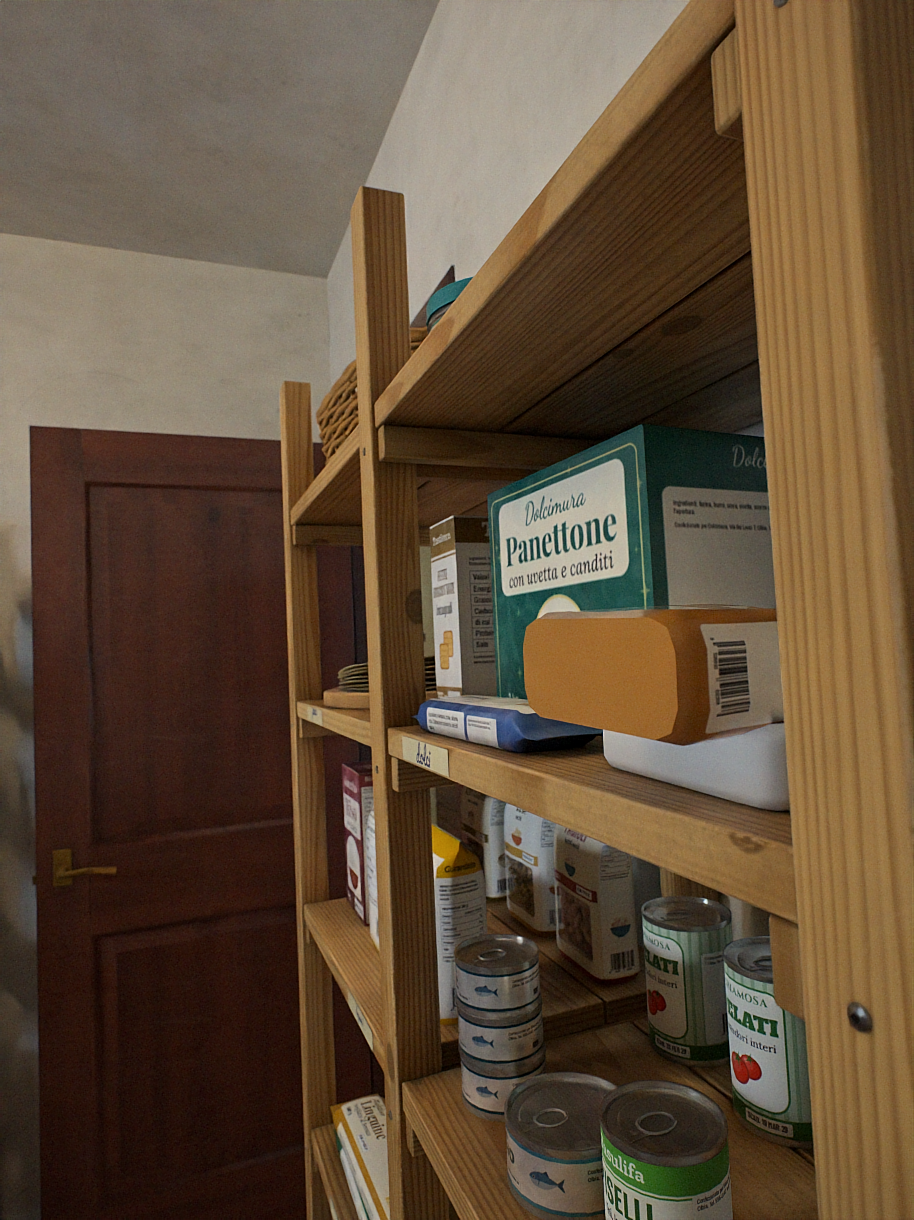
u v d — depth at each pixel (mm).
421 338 730
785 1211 440
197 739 1905
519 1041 540
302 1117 1936
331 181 1881
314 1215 1006
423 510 987
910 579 175
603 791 305
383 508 619
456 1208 478
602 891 743
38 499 1806
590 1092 502
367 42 1459
